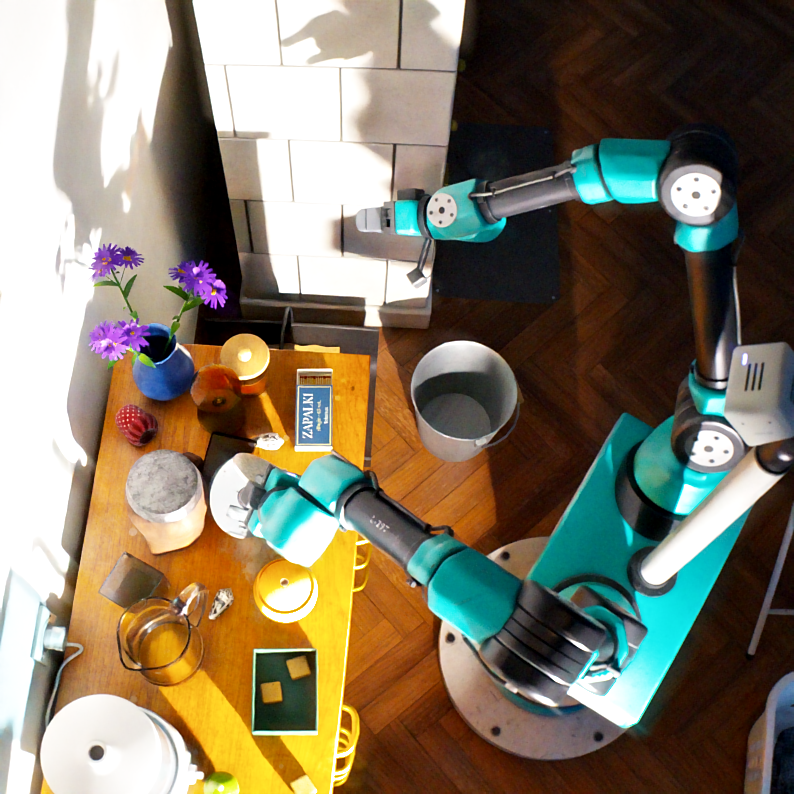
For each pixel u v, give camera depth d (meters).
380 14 1.830
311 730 1.565
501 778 2.337
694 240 1.367
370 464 2.587
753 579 2.408
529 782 2.320
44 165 1.544
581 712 2.322
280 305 2.859
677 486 1.634
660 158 1.339
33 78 1.468
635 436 1.805
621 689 1.629
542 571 1.739
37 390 1.582
